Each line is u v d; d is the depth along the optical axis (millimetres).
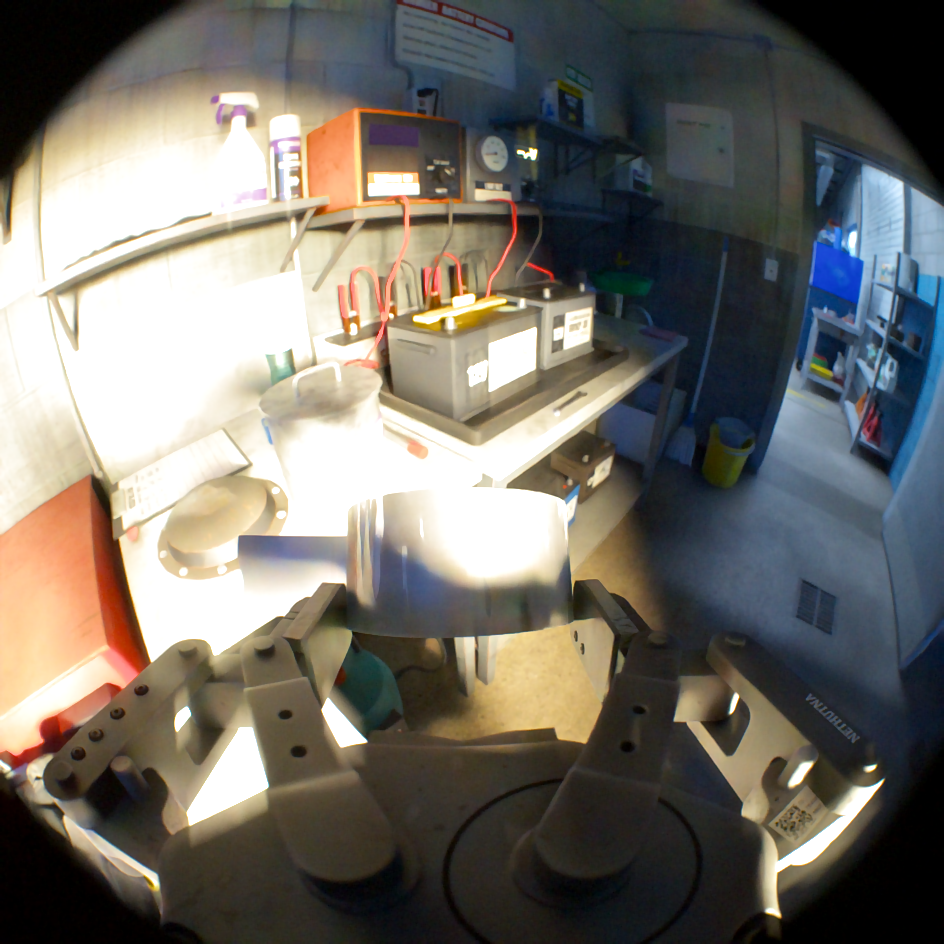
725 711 70
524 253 1439
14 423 432
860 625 1122
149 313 627
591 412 893
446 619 93
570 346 1064
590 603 106
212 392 800
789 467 2146
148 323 618
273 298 822
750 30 649
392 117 601
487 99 963
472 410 808
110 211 445
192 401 768
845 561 1443
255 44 424
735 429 2082
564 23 931
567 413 834
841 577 1368
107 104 273
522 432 771
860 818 436
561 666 1243
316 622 93
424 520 100
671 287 2055
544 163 1291
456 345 702
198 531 484
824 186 5299
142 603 422
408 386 828
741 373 1978
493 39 813
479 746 55
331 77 617
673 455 2195
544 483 1449
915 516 1150
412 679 1218
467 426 720
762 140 1173
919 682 740
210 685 68
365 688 922
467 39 761
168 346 675
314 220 733
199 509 516
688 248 1855
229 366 809
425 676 1228
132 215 491
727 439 1976
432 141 696
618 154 1470
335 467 536
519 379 900
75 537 446
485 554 98
